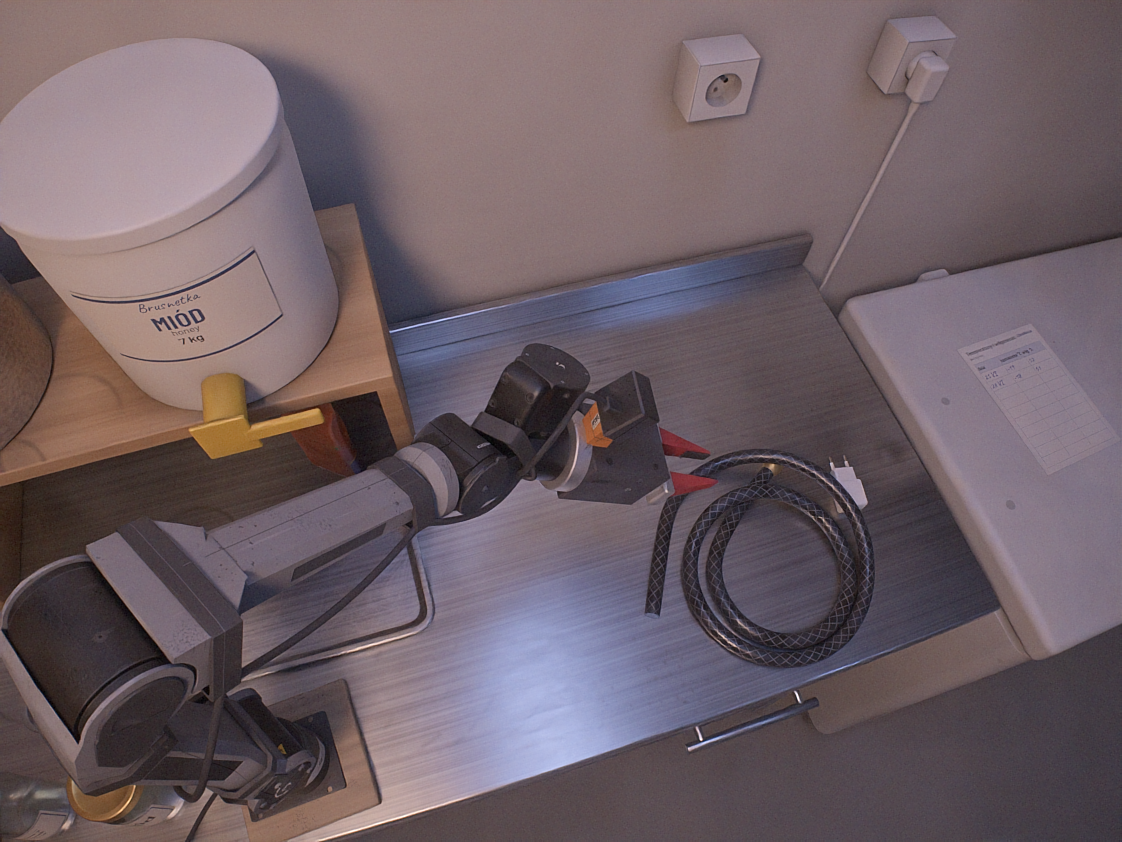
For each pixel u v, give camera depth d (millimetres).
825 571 815
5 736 684
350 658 746
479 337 953
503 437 541
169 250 416
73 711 299
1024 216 1147
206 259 435
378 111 646
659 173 825
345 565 792
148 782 404
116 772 347
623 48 667
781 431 902
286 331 534
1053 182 1084
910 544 834
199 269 437
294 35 559
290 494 834
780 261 1016
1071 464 908
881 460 888
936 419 933
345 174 693
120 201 395
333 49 581
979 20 755
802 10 685
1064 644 792
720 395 924
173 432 558
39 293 616
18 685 329
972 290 1047
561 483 614
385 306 874
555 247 879
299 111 619
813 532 837
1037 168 1038
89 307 445
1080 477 899
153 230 396
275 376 558
